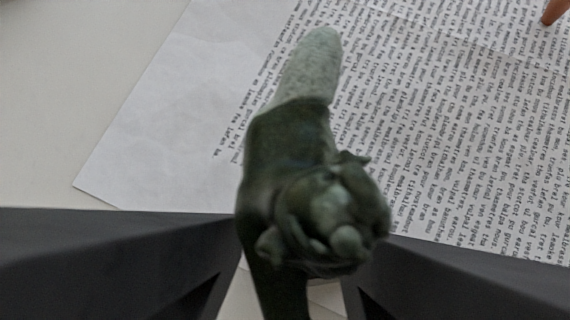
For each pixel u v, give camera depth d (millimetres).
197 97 235
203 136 227
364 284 77
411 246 63
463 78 233
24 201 218
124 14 256
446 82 232
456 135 222
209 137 226
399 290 60
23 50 250
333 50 78
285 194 57
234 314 196
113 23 254
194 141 226
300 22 249
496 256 57
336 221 51
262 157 74
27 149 228
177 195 216
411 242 68
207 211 213
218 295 83
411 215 208
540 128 221
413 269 56
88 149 227
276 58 241
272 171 72
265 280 73
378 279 69
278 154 74
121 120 232
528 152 217
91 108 235
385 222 51
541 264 52
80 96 238
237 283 200
